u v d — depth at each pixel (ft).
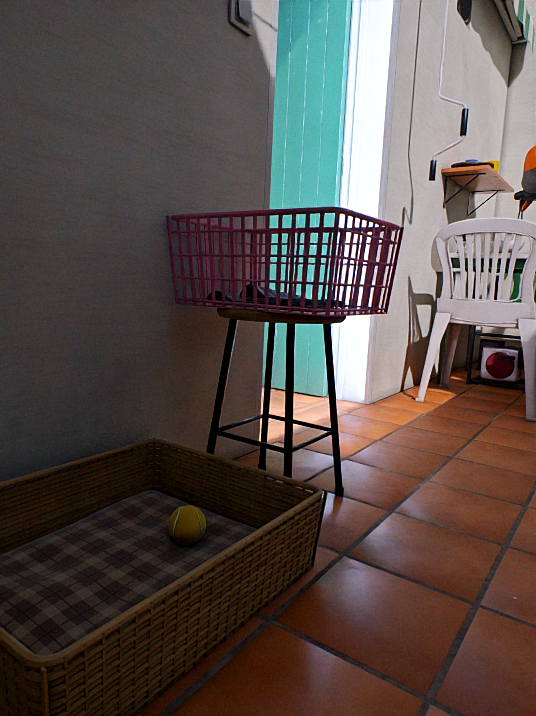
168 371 4.074
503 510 4.040
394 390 8.283
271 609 2.683
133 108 3.507
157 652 2.019
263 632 2.504
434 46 7.948
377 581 2.983
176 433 4.232
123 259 3.587
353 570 3.086
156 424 4.034
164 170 3.797
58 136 3.088
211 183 4.224
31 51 2.897
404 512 3.921
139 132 3.572
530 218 12.084
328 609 2.704
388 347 7.851
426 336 9.302
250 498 3.366
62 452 3.367
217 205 4.315
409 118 7.473
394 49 6.785
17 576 2.573
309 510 2.892
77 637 2.157
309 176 7.489
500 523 3.809
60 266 3.199
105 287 3.492
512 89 12.060
